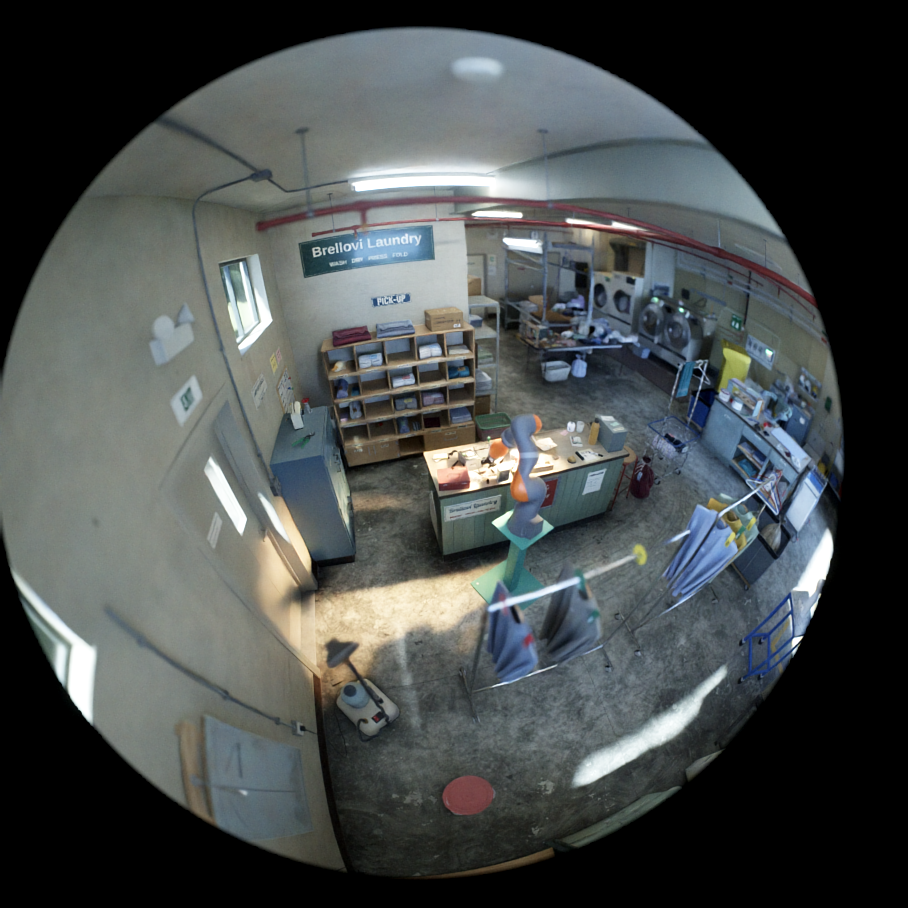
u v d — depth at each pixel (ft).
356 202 3.364
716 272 16.982
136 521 2.785
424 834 3.819
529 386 19.828
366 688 4.853
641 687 6.087
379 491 13.420
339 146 3.655
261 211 8.203
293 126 2.411
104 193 1.545
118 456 2.638
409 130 3.287
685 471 12.474
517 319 28.297
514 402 18.337
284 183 5.366
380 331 11.700
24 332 1.037
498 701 6.734
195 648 3.162
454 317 11.720
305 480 8.407
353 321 12.298
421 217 10.389
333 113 2.296
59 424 1.710
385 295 11.946
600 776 4.357
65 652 1.232
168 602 2.972
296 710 5.365
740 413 11.034
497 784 4.873
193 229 4.290
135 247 2.683
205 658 3.284
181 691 2.491
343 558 10.509
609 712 5.809
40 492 1.373
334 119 2.492
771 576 6.993
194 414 4.577
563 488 9.614
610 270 30.864
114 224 2.062
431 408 13.545
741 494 10.651
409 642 8.349
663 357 21.695
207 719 2.520
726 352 14.772
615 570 9.327
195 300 4.683
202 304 4.970
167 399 3.802
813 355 9.238
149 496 3.132
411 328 11.703
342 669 7.736
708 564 4.978
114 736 1.045
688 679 5.700
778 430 9.631
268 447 8.174
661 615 7.657
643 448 14.124
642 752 4.489
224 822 1.331
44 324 1.331
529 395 18.898
